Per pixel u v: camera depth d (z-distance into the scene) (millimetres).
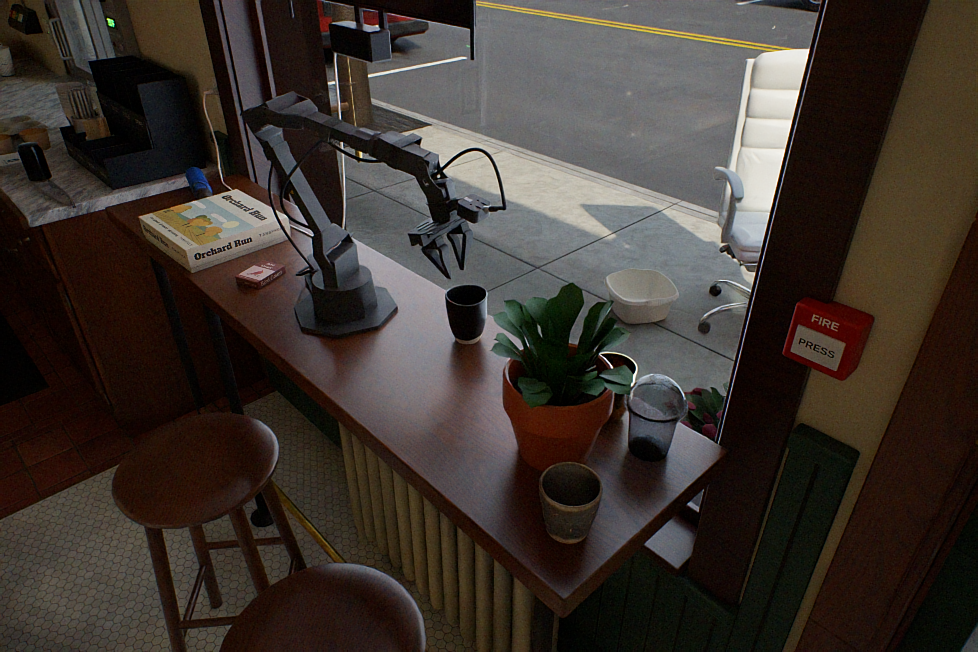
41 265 2272
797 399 992
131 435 2522
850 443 976
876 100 770
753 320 994
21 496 2294
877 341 892
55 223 2071
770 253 934
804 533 1081
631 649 1571
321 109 2228
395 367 1286
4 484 2340
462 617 1715
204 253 1600
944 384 827
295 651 1111
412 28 8745
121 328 2337
